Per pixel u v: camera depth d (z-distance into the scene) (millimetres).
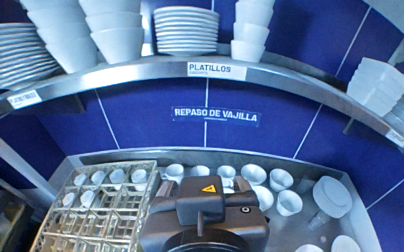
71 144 496
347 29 197
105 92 350
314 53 280
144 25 206
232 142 634
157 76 178
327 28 209
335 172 734
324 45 252
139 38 168
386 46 199
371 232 588
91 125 449
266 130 574
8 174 313
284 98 441
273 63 323
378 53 223
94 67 185
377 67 185
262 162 704
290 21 213
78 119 404
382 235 520
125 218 524
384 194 510
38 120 333
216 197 90
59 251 418
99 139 521
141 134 551
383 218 519
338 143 589
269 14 141
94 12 96
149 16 190
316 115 484
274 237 594
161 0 164
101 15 101
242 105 478
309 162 721
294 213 603
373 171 564
